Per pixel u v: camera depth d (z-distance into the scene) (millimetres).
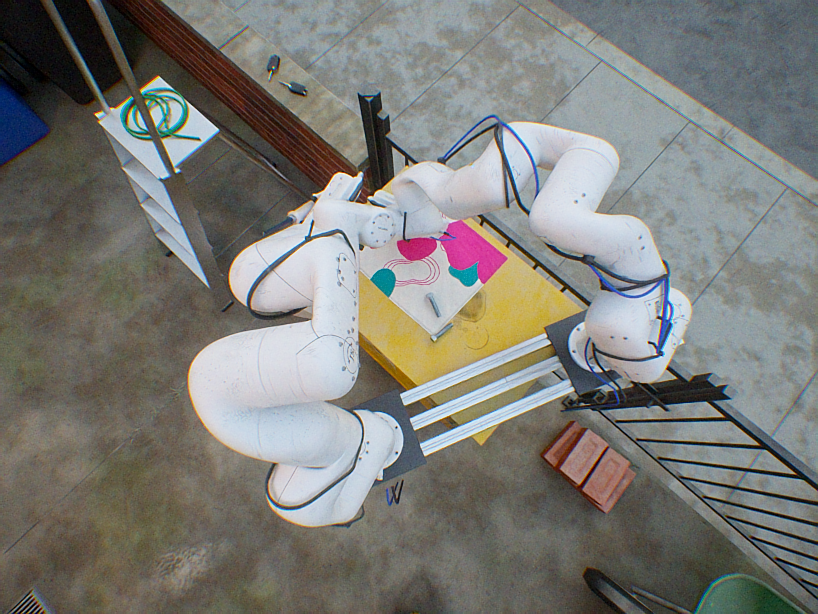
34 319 2017
